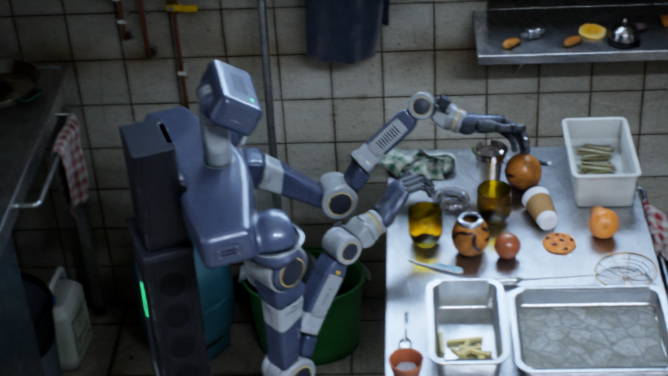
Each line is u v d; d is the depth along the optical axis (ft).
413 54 12.258
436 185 10.374
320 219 13.383
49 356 11.926
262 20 11.705
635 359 8.541
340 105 12.609
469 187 10.323
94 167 13.155
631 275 9.291
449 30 12.099
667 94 12.367
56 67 12.366
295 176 10.094
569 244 9.581
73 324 13.014
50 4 12.147
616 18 11.658
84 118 12.833
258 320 13.005
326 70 12.400
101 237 13.649
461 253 9.526
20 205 10.639
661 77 12.268
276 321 9.051
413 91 12.483
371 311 13.754
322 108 12.638
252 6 12.058
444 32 12.113
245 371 13.098
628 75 12.273
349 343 13.098
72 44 12.374
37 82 12.003
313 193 10.159
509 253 9.417
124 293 14.060
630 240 9.630
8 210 10.417
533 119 12.593
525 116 12.578
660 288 9.153
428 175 10.385
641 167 12.841
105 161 13.108
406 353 8.604
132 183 9.006
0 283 10.251
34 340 11.117
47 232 13.646
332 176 10.326
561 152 10.659
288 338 9.133
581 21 11.651
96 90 12.647
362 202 13.238
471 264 9.507
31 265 13.905
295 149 12.918
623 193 9.899
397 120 10.085
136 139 8.823
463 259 9.561
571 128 10.505
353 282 13.209
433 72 12.356
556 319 8.910
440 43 12.180
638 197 10.073
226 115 8.615
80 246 13.729
